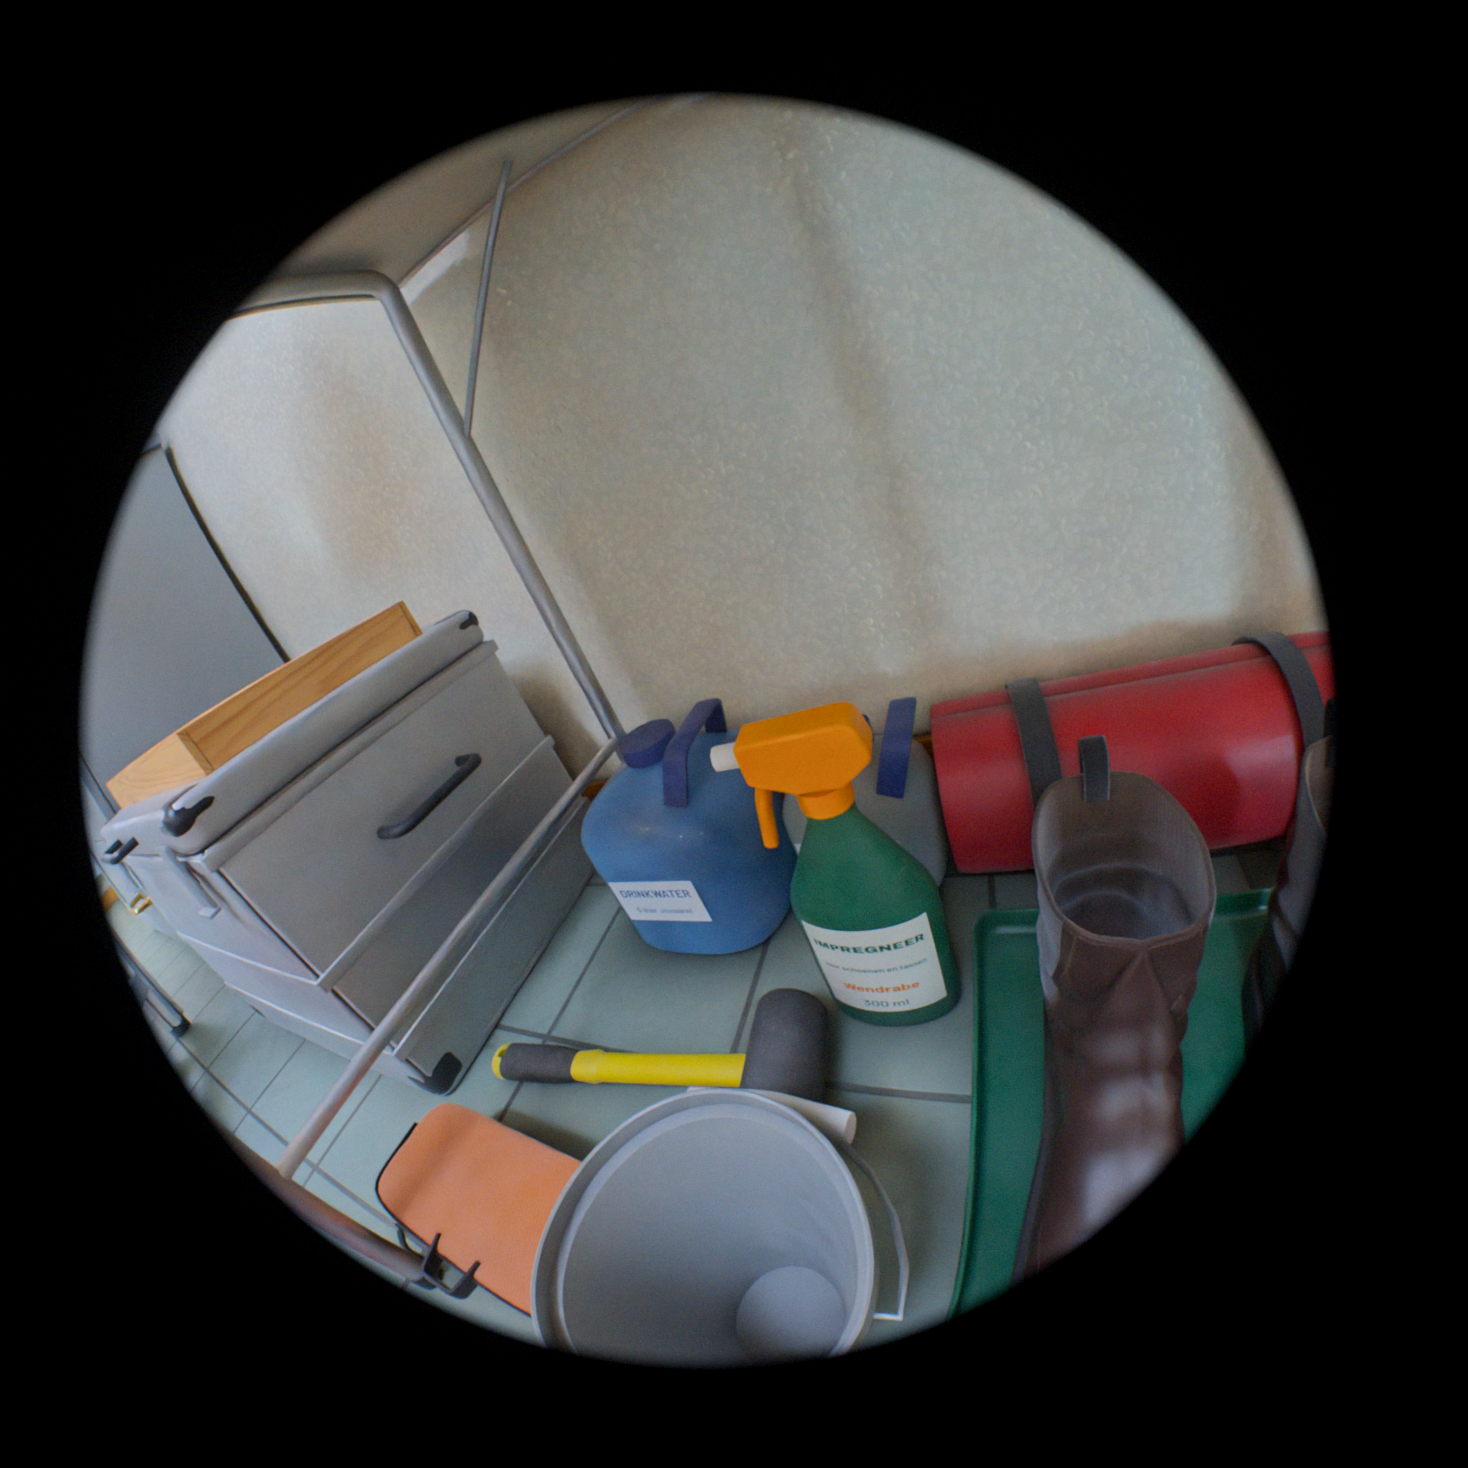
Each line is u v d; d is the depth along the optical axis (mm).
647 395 492
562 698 744
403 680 517
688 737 455
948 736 417
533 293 469
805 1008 383
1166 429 367
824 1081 358
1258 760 309
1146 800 258
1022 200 316
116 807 646
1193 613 430
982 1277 236
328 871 431
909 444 444
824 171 351
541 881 636
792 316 418
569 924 648
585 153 386
